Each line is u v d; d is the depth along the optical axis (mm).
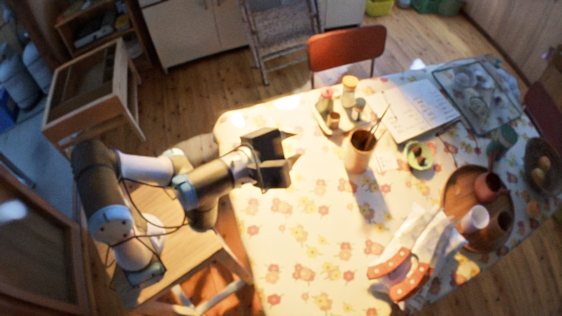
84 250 1424
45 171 1706
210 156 1747
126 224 395
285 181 480
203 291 1347
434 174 877
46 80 1870
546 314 1090
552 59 1411
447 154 913
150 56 2151
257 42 1841
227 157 544
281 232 799
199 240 769
